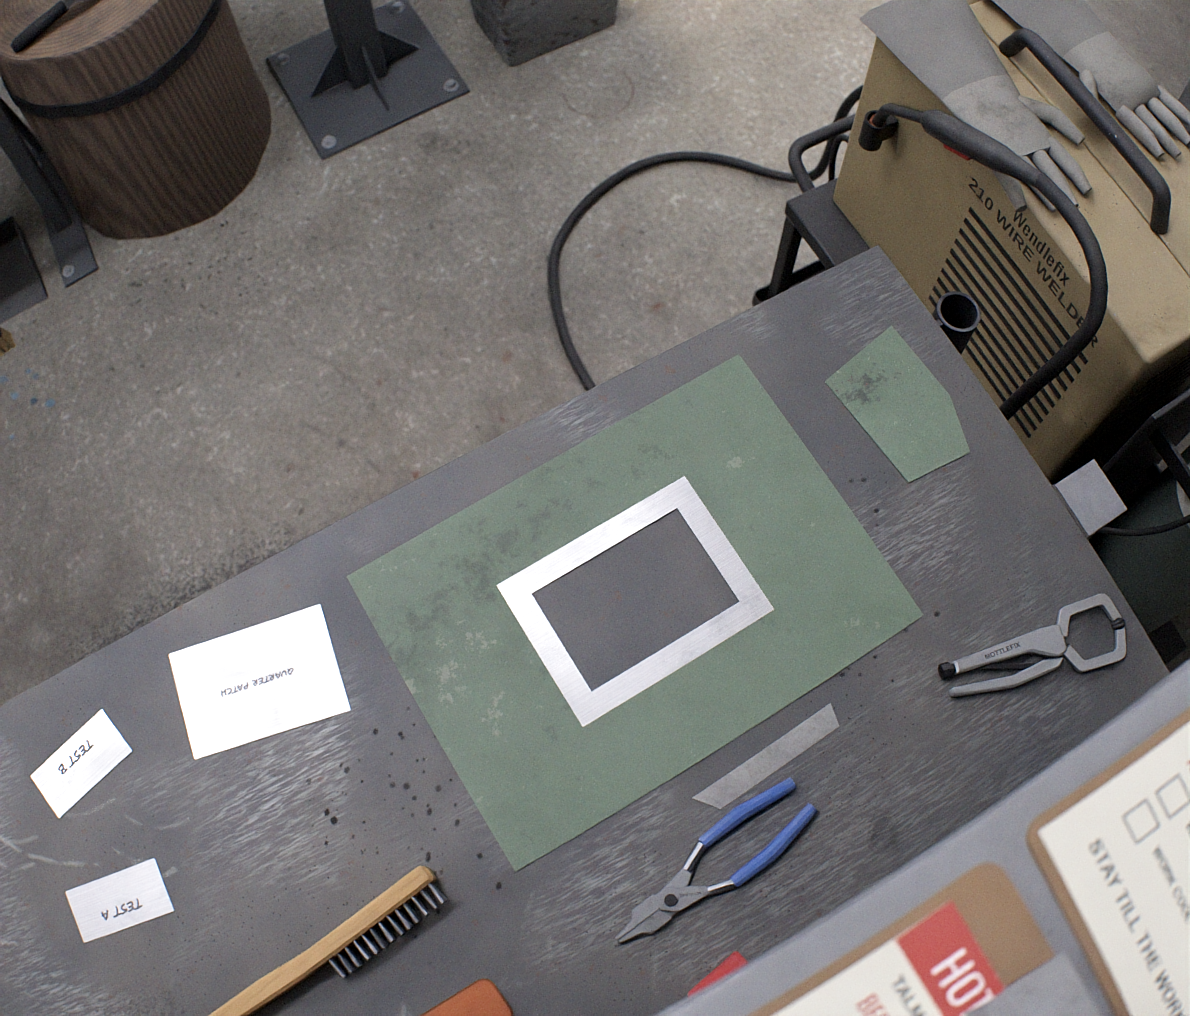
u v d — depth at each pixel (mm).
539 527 1052
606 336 2133
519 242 2207
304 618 1024
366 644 1017
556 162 2272
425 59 2365
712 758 978
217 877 944
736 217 2221
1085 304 1236
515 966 919
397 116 2310
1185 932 509
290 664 1010
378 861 950
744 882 934
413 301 2165
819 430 1082
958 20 1300
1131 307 1197
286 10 2447
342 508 2024
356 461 2054
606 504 1058
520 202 2239
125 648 1017
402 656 1012
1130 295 1202
